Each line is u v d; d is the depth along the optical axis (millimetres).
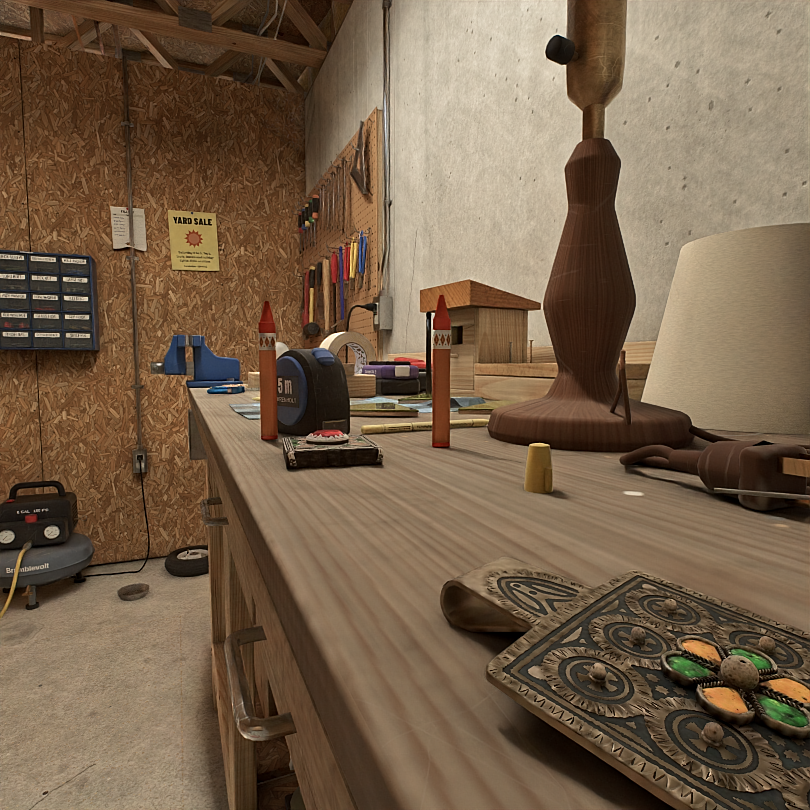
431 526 183
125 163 2469
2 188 2298
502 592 109
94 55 2391
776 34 616
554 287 390
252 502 216
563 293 381
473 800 68
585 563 149
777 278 441
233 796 906
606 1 365
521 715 84
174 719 1452
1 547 2084
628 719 76
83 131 2396
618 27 369
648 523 187
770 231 447
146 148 2497
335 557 154
